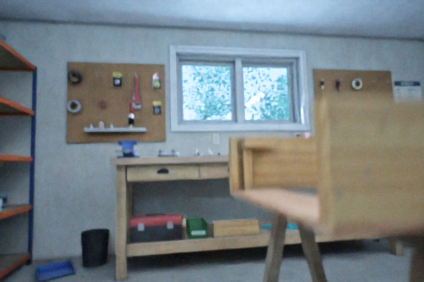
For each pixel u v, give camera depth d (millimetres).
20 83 2564
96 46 2701
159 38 2805
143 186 2646
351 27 2952
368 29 3007
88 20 2665
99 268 2210
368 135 405
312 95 3007
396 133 412
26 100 2558
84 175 2574
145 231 2064
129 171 2055
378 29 3013
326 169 401
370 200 396
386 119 412
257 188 971
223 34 2915
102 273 2103
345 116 402
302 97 2979
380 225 395
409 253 2358
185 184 2708
